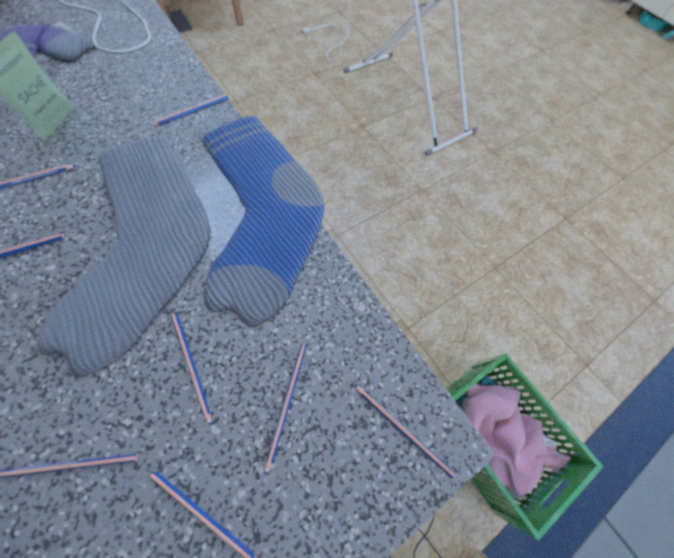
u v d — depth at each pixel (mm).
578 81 2075
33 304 314
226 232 366
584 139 1833
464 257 1427
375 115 1787
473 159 1697
